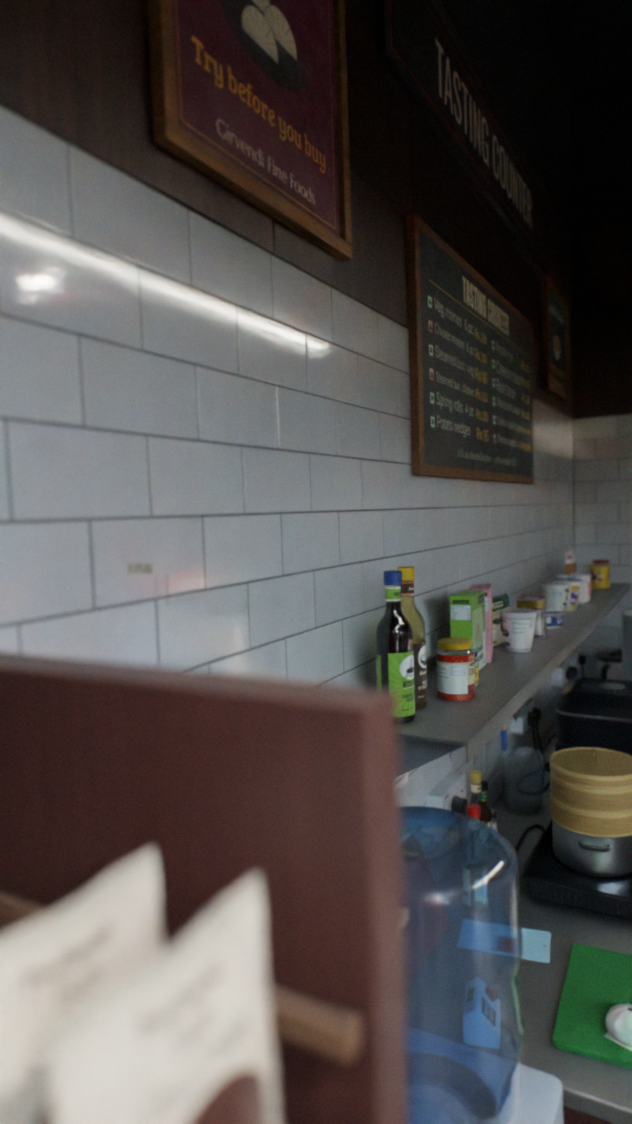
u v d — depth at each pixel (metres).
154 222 0.880
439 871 1.736
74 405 0.771
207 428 0.972
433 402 1.679
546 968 1.398
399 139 1.555
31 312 0.722
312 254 1.222
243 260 1.045
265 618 1.099
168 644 0.905
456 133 1.828
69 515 0.765
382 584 1.484
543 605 2.036
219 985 0.304
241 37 1.020
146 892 0.363
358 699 0.378
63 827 0.479
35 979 0.302
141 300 0.862
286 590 1.153
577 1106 1.103
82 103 0.780
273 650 1.120
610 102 3.261
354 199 1.363
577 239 3.373
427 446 1.645
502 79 2.295
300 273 1.188
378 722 0.373
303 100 1.173
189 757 0.420
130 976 0.268
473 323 1.953
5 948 0.295
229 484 1.017
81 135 0.778
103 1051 0.257
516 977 1.374
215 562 0.989
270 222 1.108
